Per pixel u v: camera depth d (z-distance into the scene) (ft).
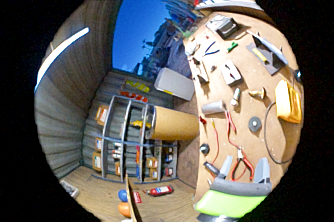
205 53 1.198
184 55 8.714
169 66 13.181
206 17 1.227
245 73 0.540
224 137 0.667
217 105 0.775
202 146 0.861
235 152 0.481
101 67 4.168
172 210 0.912
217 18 0.576
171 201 1.558
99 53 2.993
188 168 3.861
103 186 1.266
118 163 3.095
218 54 0.935
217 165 0.585
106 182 1.727
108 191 1.116
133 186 2.244
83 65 2.001
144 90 6.696
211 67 1.009
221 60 0.881
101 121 3.396
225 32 0.587
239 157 0.399
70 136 1.475
